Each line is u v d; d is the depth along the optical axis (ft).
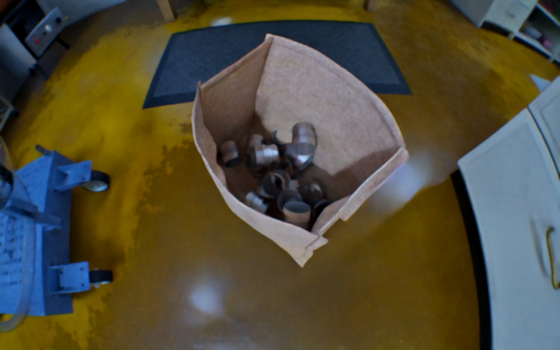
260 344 1.566
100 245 1.910
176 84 2.736
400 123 2.422
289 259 1.857
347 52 2.921
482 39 3.534
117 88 2.869
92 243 1.916
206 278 1.800
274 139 2.187
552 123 0.728
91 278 1.477
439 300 1.613
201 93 1.341
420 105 2.546
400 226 1.932
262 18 3.443
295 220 1.379
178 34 3.308
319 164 1.919
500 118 2.493
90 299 1.671
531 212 0.941
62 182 1.775
